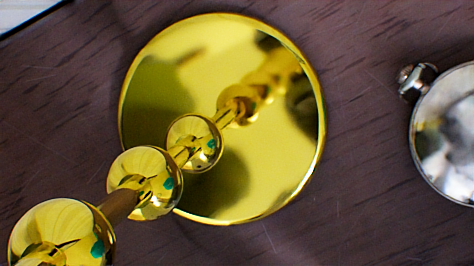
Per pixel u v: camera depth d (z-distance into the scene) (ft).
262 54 0.932
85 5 0.976
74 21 0.982
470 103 0.873
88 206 0.460
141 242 1.014
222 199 0.968
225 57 0.940
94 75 0.989
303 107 0.934
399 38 0.922
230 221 0.971
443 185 0.899
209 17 0.936
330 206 0.966
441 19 0.911
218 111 0.951
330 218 0.969
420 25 0.916
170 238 1.007
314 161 0.943
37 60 0.998
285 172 0.950
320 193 0.966
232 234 0.993
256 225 0.986
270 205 0.960
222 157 0.960
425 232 0.953
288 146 0.944
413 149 0.903
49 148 1.014
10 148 1.023
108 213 0.520
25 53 0.999
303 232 0.977
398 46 0.923
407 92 0.930
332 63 0.939
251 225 0.987
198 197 0.973
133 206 0.568
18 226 0.452
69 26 0.984
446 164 0.889
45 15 1.033
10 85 1.009
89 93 0.994
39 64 0.998
